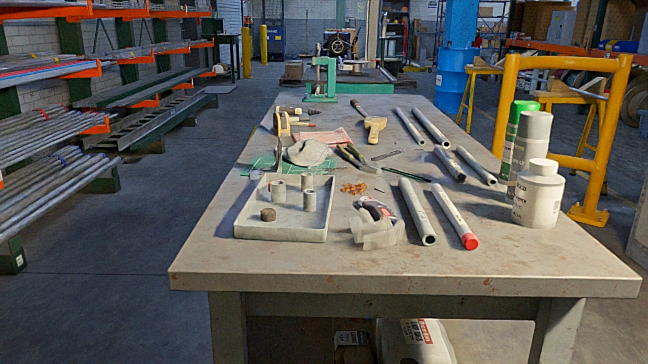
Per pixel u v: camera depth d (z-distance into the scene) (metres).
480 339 1.922
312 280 0.735
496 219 0.934
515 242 0.839
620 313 2.105
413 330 1.411
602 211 3.147
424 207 0.988
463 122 5.940
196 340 1.894
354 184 1.087
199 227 0.881
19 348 1.835
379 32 14.414
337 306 0.922
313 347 1.863
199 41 6.287
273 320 2.025
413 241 0.837
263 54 12.480
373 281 0.735
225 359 0.890
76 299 2.155
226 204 0.990
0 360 1.771
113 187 3.427
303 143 1.386
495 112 6.604
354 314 0.929
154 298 2.170
